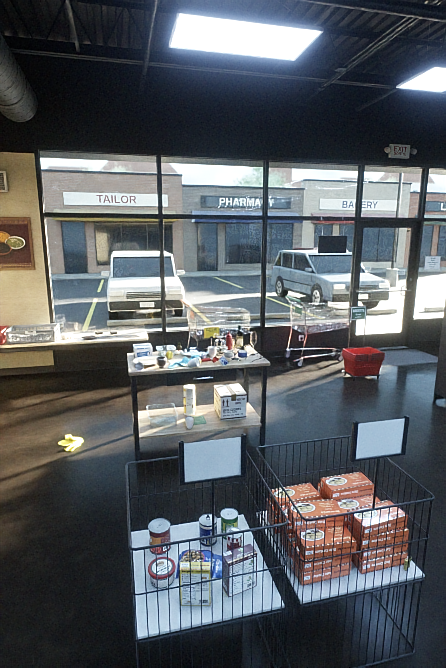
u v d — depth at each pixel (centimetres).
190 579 151.6
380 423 156.5
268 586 174.6
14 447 377.4
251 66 566.7
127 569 237.9
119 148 550.0
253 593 171.1
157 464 349.0
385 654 189.2
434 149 657.5
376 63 576.6
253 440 390.7
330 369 604.3
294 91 587.3
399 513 183.8
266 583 176.1
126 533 267.0
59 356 591.6
